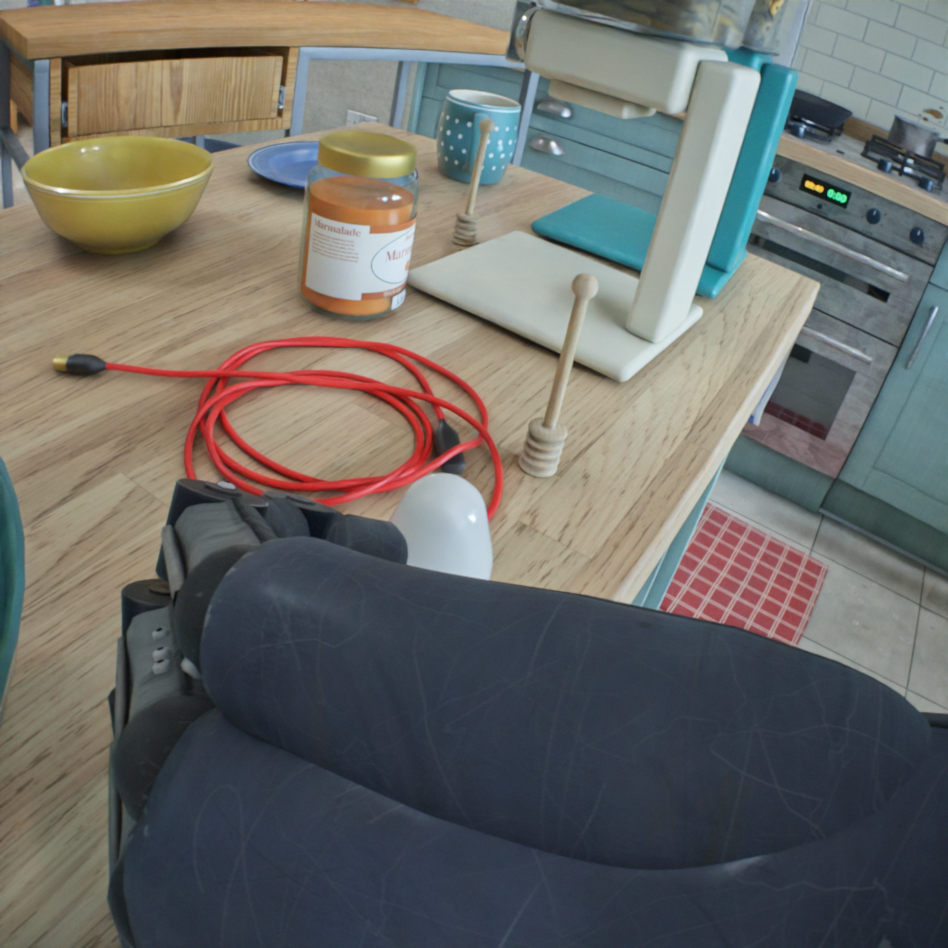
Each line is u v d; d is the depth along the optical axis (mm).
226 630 65
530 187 847
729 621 1657
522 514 388
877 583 1857
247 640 64
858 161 1612
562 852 53
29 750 232
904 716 51
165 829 66
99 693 259
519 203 791
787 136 1656
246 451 385
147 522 334
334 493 375
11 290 480
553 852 53
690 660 56
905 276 1572
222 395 409
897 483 1852
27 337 436
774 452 2053
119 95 1084
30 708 246
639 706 53
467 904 52
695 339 596
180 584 78
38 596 287
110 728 249
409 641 61
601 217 751
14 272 501
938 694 1562
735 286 715
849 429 1851
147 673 92
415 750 57
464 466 398
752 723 51
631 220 764
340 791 61
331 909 55
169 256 556
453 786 56
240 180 717
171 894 63
